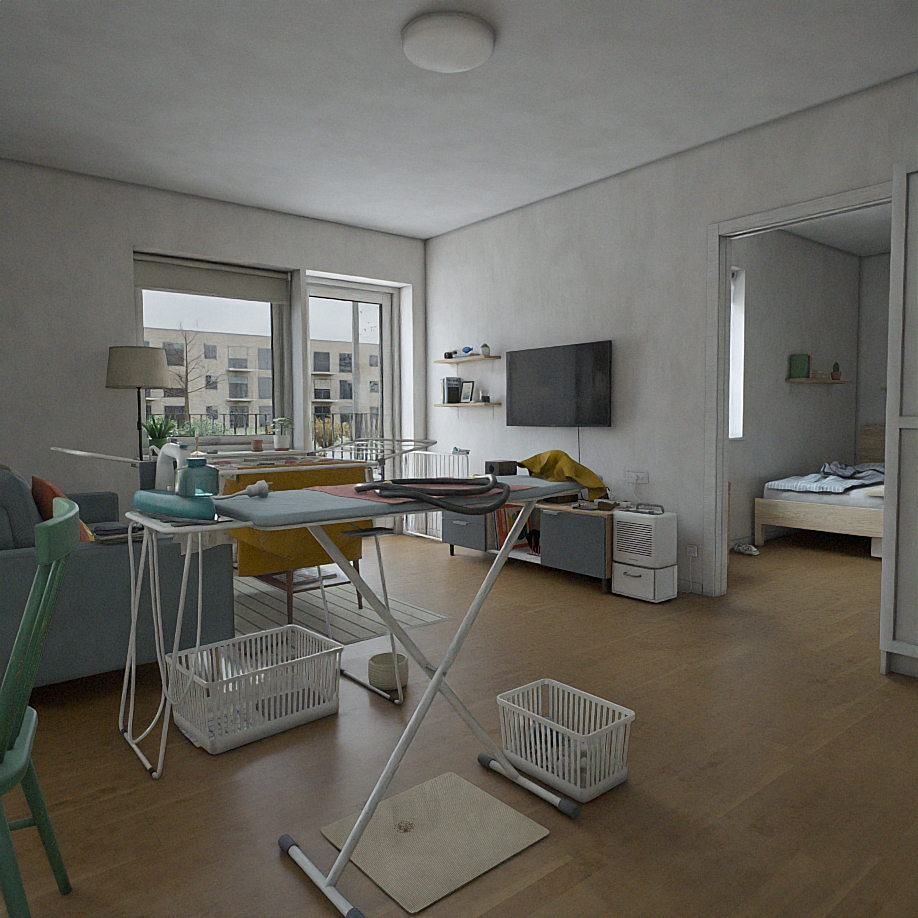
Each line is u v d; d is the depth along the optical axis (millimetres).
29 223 4163
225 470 2098
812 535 5984
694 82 3191
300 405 5379
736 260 5318
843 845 1678
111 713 2459
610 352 4427
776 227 3703
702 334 3977
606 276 4496
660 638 3249
